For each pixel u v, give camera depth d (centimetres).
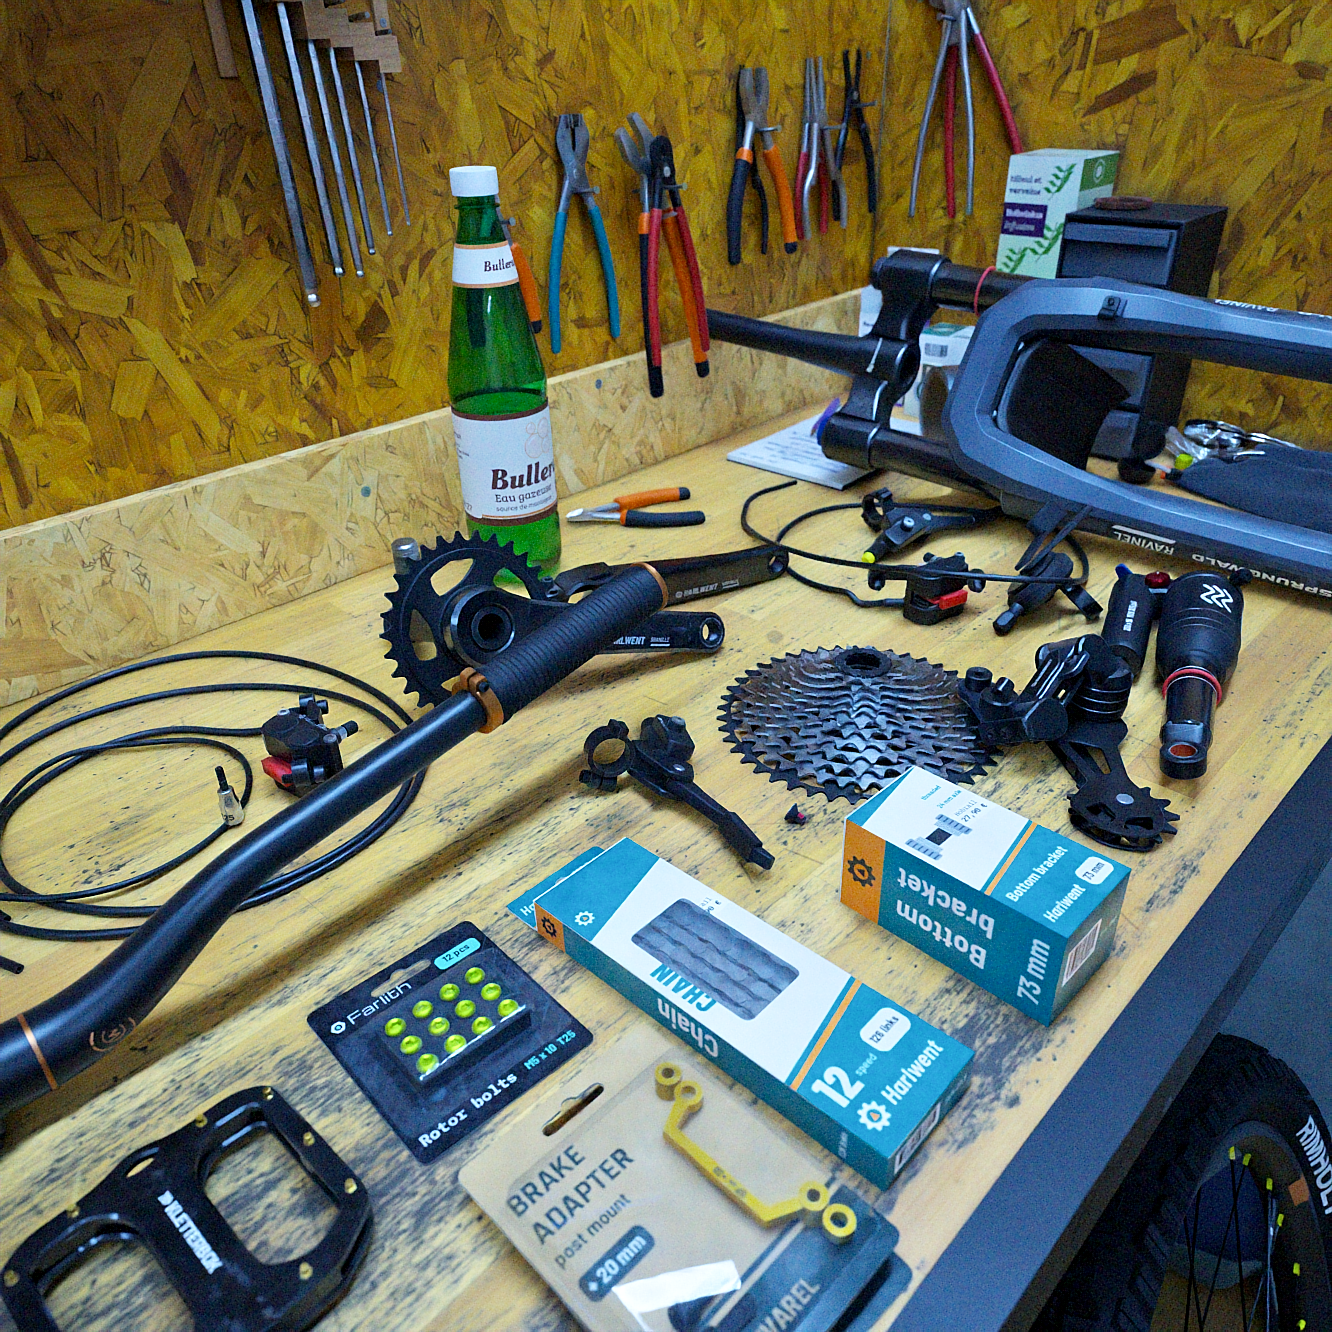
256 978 51.3
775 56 107.1
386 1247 39.7
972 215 119.2
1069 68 106.7
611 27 92.0
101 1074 46.9
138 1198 39.6
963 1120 43.5
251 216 75.7
